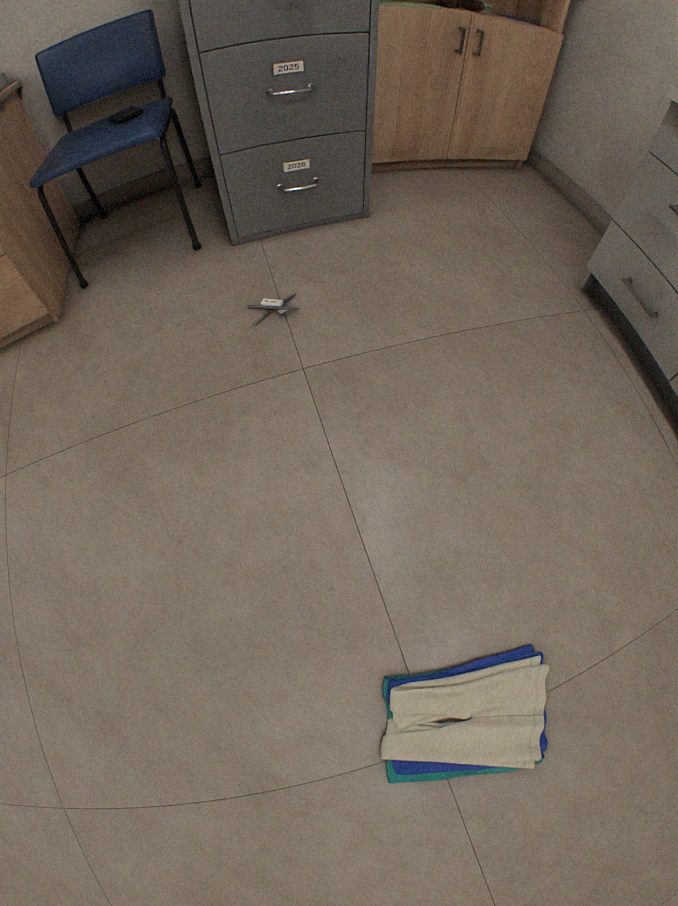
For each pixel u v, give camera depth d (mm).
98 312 1072
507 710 703
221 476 884
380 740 694
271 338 1021
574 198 1329
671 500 880
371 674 743
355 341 1020
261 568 815
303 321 1043
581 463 912
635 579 809
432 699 697
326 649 760
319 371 985
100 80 720
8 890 420
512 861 575
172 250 1169
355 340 1021
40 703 672
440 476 893
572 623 777
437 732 679
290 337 1023
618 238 864
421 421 940
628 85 760
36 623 741
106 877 514
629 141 919
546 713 707
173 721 691
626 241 842
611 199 1155
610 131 967
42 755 623
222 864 569
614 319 1081
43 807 568
